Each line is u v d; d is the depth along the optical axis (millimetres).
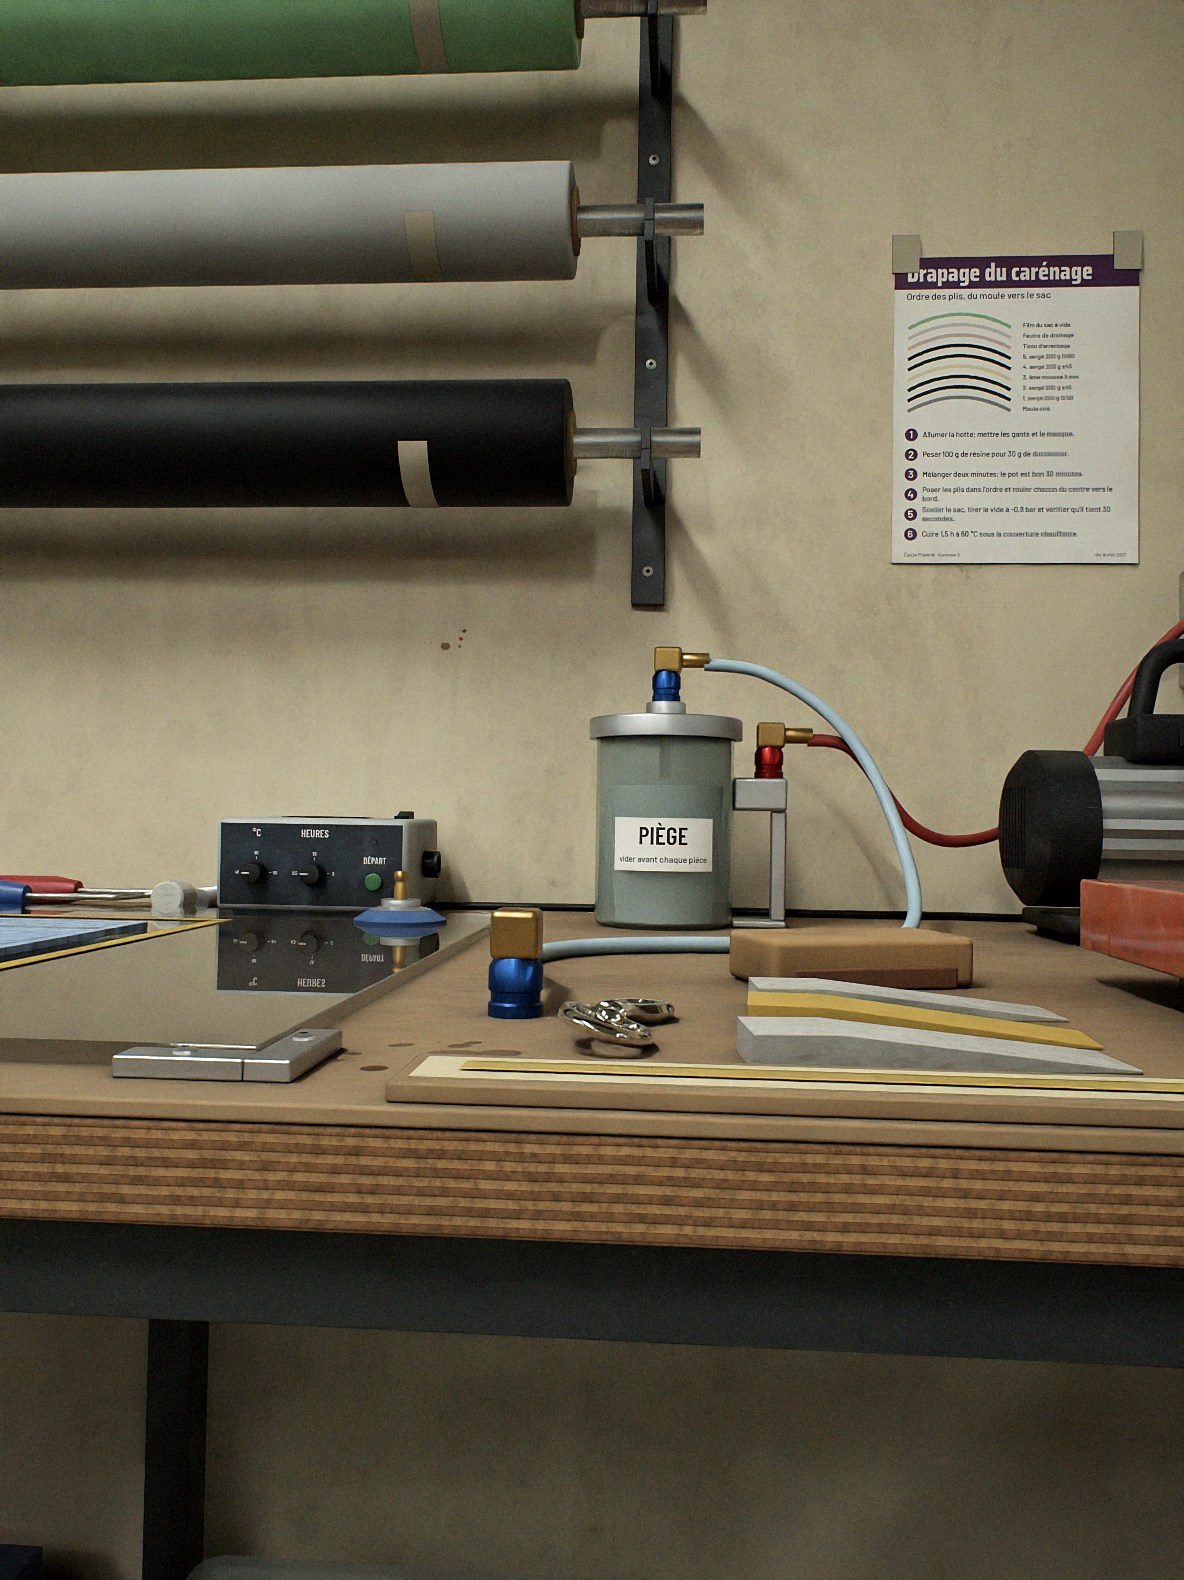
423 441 969
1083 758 863
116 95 1154
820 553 1092
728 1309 381
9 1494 1122
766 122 1107
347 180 988
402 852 965
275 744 1124
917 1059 395
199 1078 364
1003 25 1094
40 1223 398
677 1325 382
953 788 1078
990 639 1079
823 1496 1068
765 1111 332
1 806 1142
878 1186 325
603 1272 384
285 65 1036
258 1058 365
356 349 1129
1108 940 595
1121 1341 372
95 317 1149
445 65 1032
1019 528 1077
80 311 1150
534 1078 346
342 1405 1102
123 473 1000
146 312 1145
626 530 1106
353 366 1129
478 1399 1093
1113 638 1071
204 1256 394
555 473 974
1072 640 1074
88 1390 1119
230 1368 1110
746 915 1069
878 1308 378
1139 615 1070
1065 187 1086
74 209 1002
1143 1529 1048
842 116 1102
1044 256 1082
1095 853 834
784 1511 1070
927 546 1082
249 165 1142
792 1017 429
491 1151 333
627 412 1109
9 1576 1019
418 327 1126
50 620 1143
